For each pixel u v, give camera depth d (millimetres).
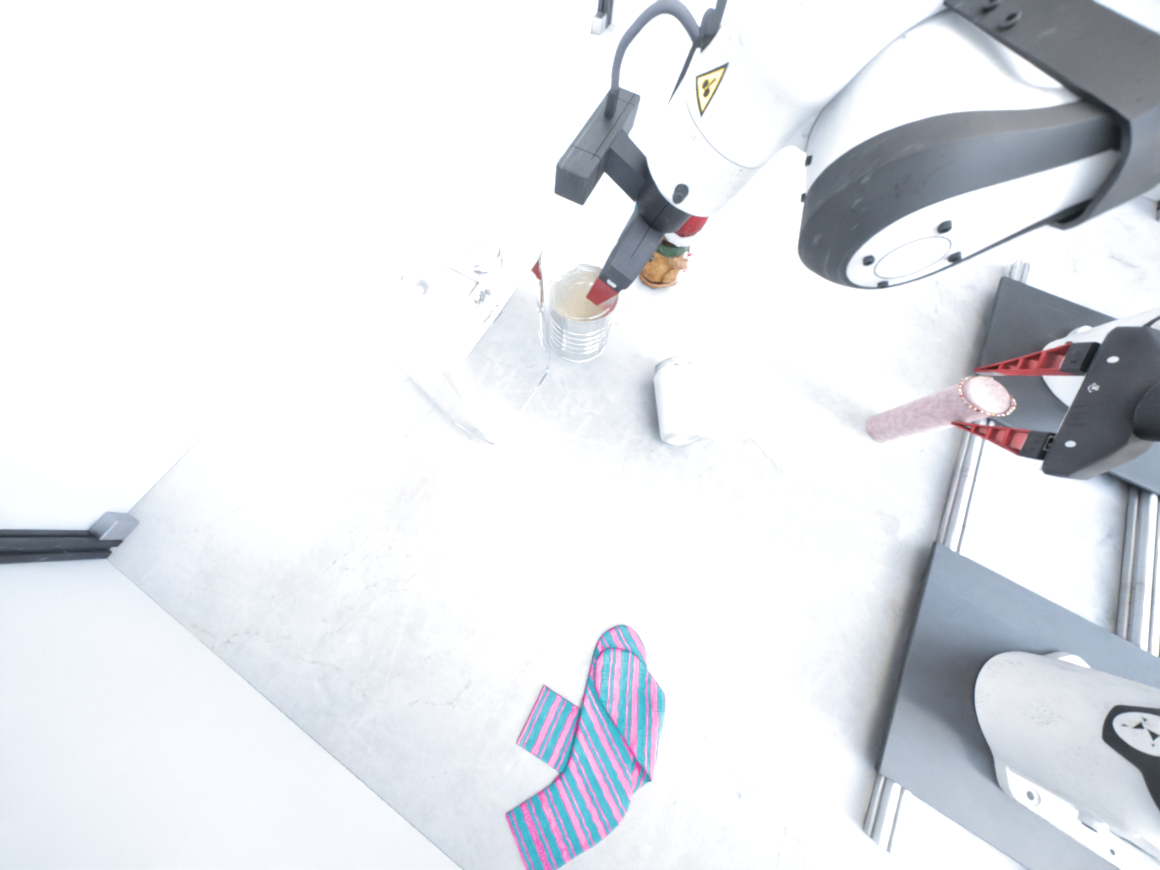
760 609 437
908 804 360
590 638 429
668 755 392
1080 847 344
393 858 335
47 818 236
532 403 529
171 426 476
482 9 564
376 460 503
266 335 526
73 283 339
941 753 368
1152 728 283
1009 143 146
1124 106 131
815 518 471
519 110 744
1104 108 135
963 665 393
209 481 496
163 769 296
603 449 505
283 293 517
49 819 236
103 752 284
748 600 440
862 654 420
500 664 421
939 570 425
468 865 364
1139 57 130
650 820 374
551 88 766
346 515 479
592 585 448
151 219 363
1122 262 600
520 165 691
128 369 407
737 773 386
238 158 398
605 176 679
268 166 426
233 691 396
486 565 457
